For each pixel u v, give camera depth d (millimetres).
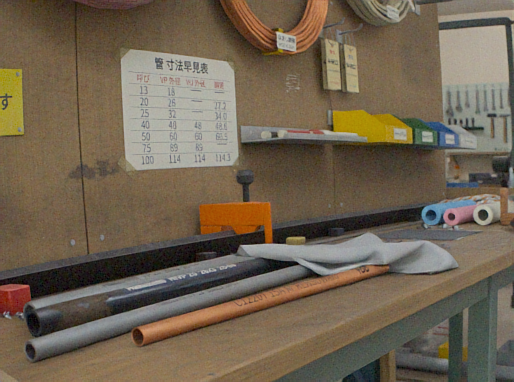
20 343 557
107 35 974
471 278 855
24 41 846
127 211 1065
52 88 905
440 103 2131
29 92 872
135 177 1071
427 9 1999
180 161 1154
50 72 896
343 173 1634
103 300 626
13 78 841
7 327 628
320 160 1540
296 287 682
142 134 1070
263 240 1161
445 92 6867
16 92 850
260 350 497
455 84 6779
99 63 971
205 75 1178
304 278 823
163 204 1133
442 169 2183
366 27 1668
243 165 1304
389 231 1406
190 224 1196
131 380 436
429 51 2029
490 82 6576
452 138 1835
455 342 2266
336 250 815
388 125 1491
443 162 2187
